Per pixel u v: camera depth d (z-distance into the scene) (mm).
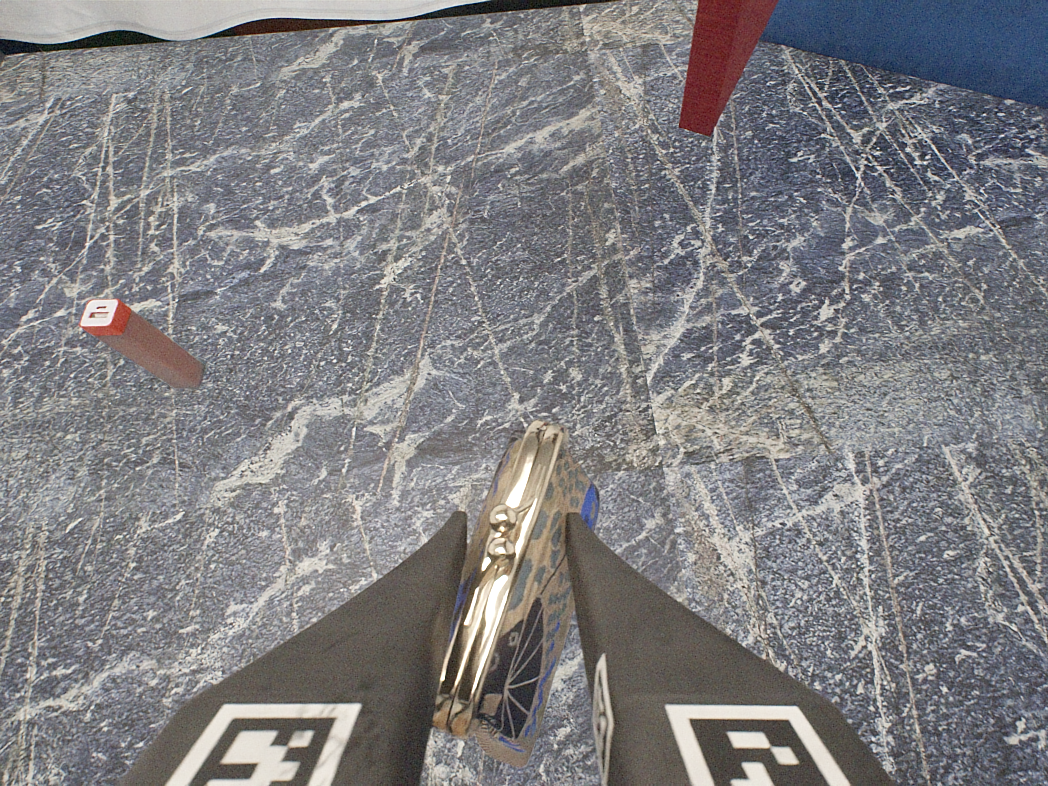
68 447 426
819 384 419
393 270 481
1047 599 352
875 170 502
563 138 537
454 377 435
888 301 446
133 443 425
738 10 306
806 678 340
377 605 97
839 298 449
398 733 70
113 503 406
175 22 606
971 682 335
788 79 555
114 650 364
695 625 93
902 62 541
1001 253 460
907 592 357
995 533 370
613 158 523
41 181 543
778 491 387
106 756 340
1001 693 332
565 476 148
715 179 507
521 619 133
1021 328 431
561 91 564
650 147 527
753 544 373
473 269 478
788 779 62
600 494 392
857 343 432
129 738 343
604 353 438
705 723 70
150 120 573
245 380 443
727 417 411
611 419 415
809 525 377
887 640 346
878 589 359
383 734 68
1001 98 531
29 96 595
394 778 64
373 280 478
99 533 397
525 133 542
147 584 381
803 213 486
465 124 551
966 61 518
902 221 478
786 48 574
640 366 432
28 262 502
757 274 462
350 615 94
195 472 413
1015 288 445
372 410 427
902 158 506
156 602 376
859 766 65
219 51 614
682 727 69
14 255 506
